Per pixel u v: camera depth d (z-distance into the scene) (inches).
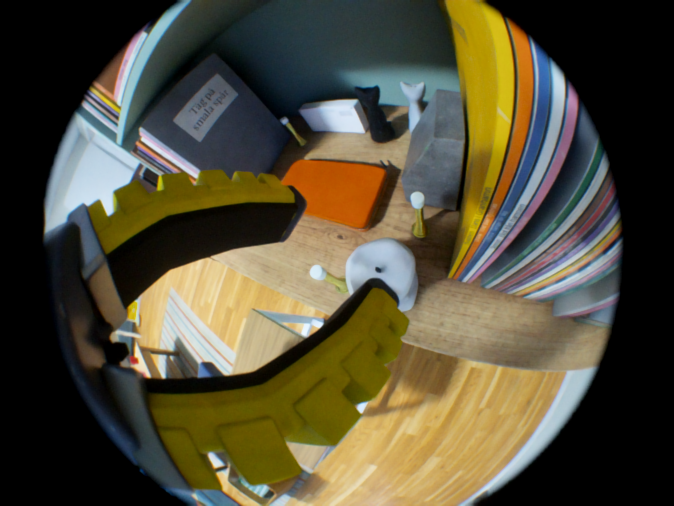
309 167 14.19
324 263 12.29
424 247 10.20
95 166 45.20
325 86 14.54
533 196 2.19
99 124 5.81
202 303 55.27
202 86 9.12
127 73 2.25
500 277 6.13
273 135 16.33
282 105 18.29
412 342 8.98
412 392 27.76
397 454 23.27
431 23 5.21
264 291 46.42
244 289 49.24
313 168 13.98
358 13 6.31
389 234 11.22
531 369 5.41
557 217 2.04
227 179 2.35
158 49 2.00
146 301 79.82
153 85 6.09
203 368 14.15
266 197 2.64
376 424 27.68
